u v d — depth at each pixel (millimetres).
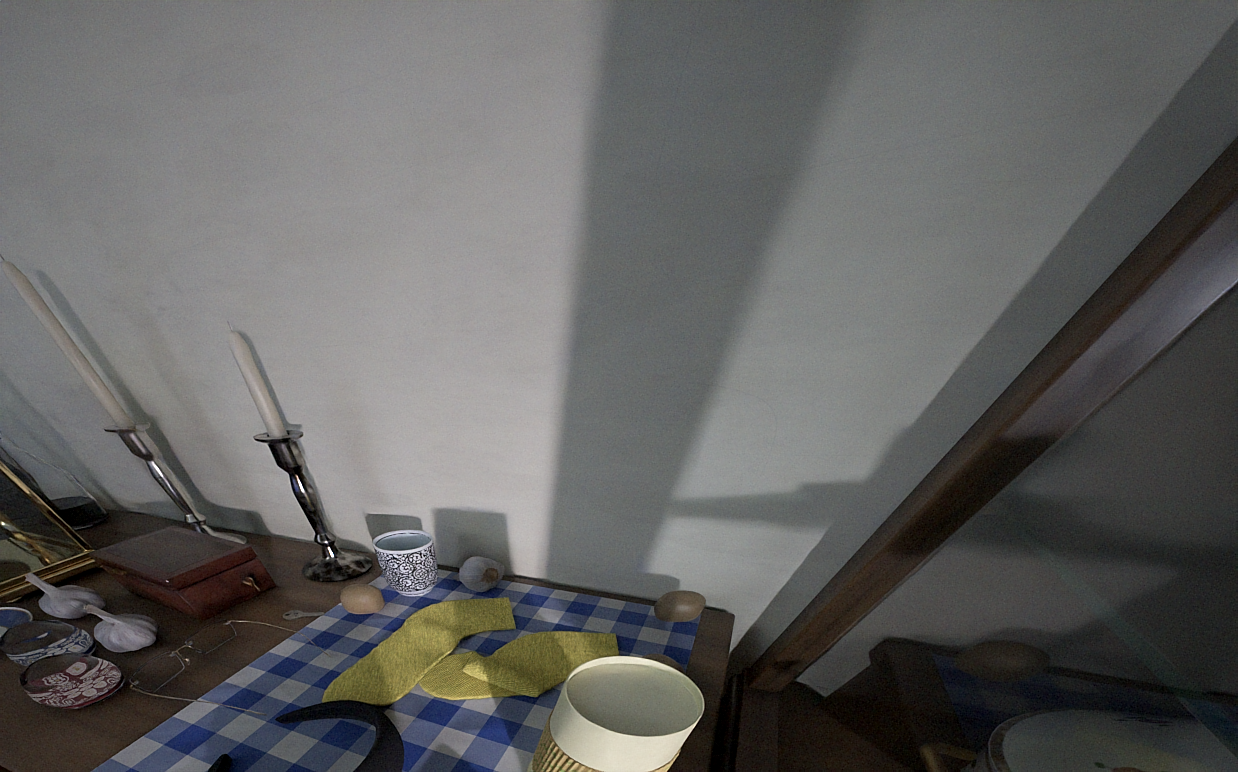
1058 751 278
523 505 472
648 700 200
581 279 299
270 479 594
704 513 402
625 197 261
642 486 404
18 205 410
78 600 489
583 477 419
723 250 263
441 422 428
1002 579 337
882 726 449
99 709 386
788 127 221
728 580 451
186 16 268
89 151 350
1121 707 385
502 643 440
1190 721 278
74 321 498
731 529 405
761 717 465
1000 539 316
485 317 340
